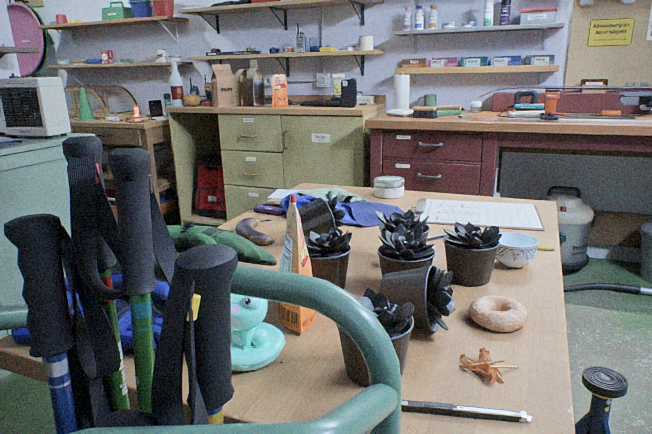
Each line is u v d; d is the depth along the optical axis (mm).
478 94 2950
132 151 349
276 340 687
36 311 371
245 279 398
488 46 2856
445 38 2933
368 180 2984
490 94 2924
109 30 3870
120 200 353
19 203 1907
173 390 305
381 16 3040
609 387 1318
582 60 2676
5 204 1856
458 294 861
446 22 2907
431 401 592
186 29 3600
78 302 740
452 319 778
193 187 3629
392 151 2665
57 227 373
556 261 990
